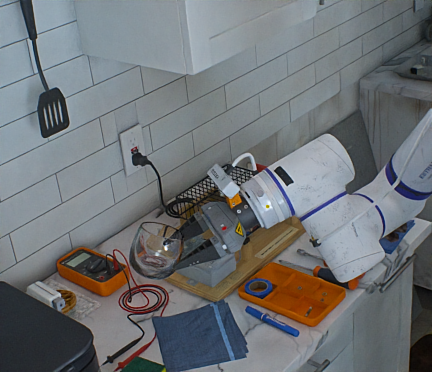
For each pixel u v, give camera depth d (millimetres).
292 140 2460
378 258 1315
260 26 1627
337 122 2663
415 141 1278
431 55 2807
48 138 1669
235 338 1508
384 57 2819
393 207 1370
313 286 1613
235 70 2132
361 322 1755
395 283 1883
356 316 1724
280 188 1323
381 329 1885
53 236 1750
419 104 2597
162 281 1713
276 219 1343
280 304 1592
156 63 1548
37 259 1728
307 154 1341
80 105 1718
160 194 1886
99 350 1519
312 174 1327
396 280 1883
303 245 1791
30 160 1644
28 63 1578
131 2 1518
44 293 1252
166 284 1701
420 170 1290
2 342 1037
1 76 1534
